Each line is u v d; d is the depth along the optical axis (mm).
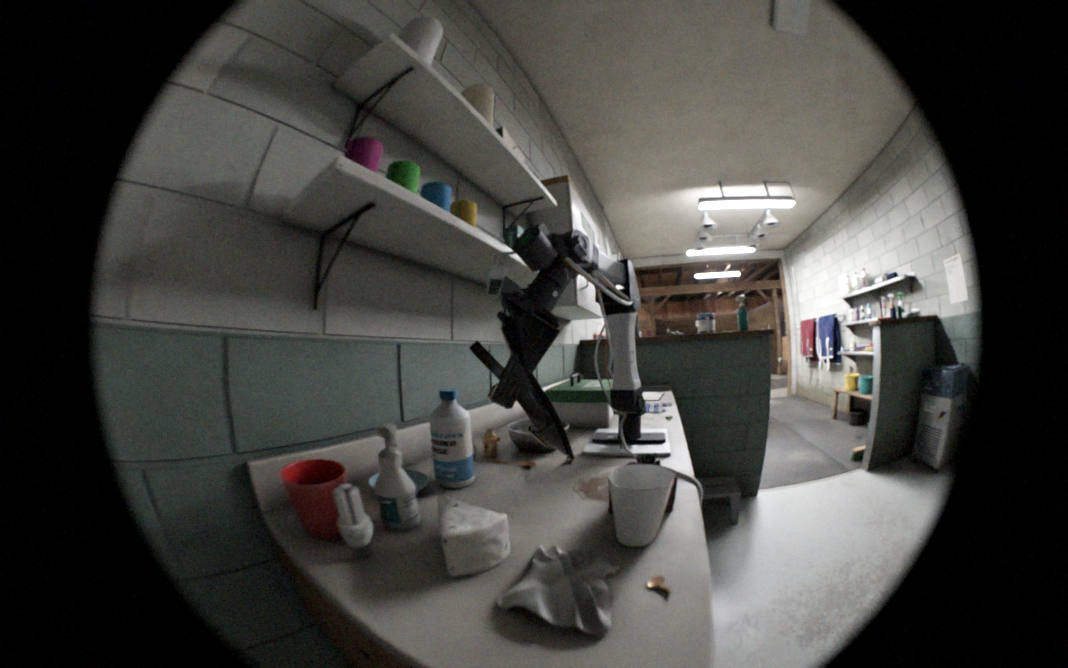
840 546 578
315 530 253
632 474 361
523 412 1160
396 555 269
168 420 150
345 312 505
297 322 404
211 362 244
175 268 177
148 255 121
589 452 676
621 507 300
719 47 951
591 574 239
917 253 869
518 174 900
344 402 485
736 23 696
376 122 533
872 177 1291
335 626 183
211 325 247
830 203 2352
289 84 286
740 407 1628
